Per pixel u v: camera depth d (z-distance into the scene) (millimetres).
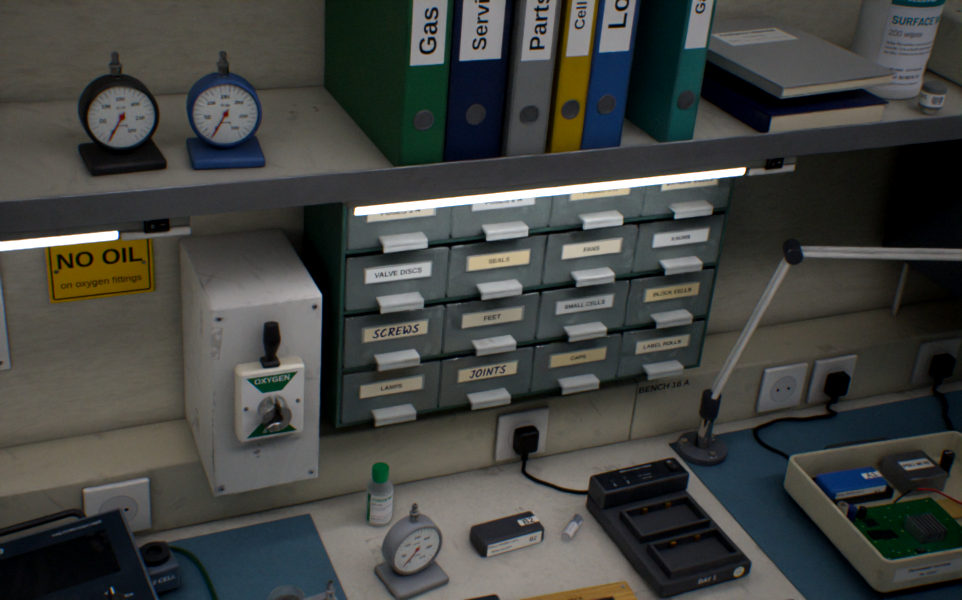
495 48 1416
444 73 1400
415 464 1891
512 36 1420
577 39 1445
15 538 1583
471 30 1394
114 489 1694
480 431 1911
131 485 1701
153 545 1651
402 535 1665
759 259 2116
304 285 1595
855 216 2155
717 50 1704
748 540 1851
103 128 1363
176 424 1802
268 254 1661
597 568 1769
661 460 1900
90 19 1514
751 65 1657
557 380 1822
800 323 2207
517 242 1848
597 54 1472
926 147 2055
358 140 1507
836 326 2208
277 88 1642
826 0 1920
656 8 1544
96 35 1525
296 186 1376
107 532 1615
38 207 1278
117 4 1517
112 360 1734
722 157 1589
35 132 1448
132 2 1523
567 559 1781
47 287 1649
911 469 1931
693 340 1926
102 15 1517
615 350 1897
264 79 1630
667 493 1879
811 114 1640
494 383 1832
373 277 1619
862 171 2113
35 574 1552
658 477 1862
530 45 1418
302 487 1827
